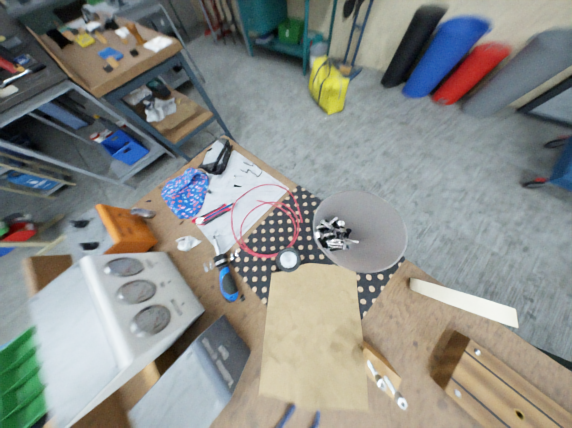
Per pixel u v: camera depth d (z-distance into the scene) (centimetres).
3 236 121.2
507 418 18.7
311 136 160.6
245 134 174.3
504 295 91.4
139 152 148.5
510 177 118.4
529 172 118.1
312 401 22.4
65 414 15.1
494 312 16.5
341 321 26.0
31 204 172.8
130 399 25.7
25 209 170.8
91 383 15.8
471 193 117.3
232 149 45.7
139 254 29.2
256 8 178.2
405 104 161.9
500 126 137.2
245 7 186.0
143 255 29.6
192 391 18.7
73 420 15.1
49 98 90.5
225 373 20.0
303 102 183.7
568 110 122.6
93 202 162.2
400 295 26.7
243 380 24.8
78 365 16.6
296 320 27.0
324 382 23.5
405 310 25.8
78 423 21.6
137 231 34.1
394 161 136.6
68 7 225.5
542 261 95.6
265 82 210.2
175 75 211.7
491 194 115.1
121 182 147.9
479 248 102.5
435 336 24.1
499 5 112.0
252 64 233.4
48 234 152.8
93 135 149.1
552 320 84.8
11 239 121.6
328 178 138.1
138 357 17.2
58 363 16.9
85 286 20.1
